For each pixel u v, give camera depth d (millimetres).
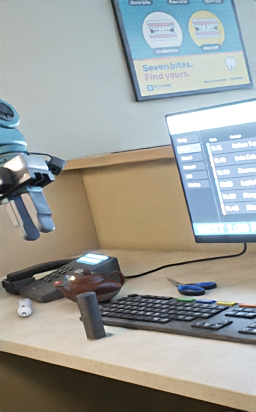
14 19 2109
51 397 1584
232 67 2616
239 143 1351
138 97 2351
